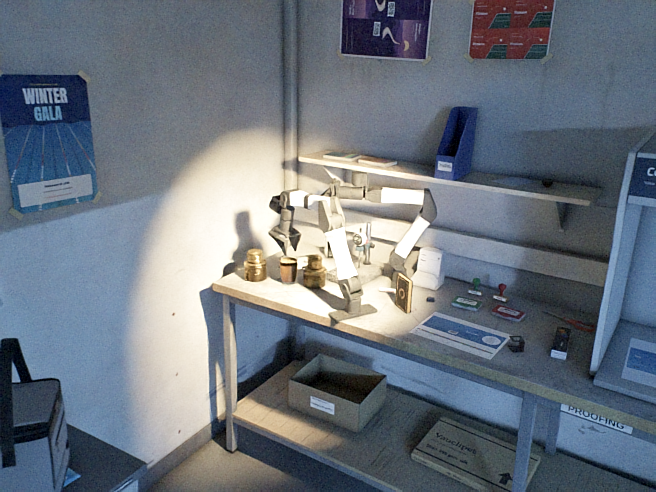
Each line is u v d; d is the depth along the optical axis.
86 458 1.640
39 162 2.012
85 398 2.363
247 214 2.964
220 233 2.821
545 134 2.467
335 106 2.945
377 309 2.471
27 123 1.957
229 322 2.742
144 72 2.292
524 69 2.445
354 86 2.862
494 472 2.536
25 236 2.024
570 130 2.415
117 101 2.216
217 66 2.604
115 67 2.185
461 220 2.754
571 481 2.560
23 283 2.052
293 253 3.060
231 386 2.851
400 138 2.806
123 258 2.372
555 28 2.352
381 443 2.722
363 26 2.757
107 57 2.152
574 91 2.373
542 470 2.610
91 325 2.312
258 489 2.756
